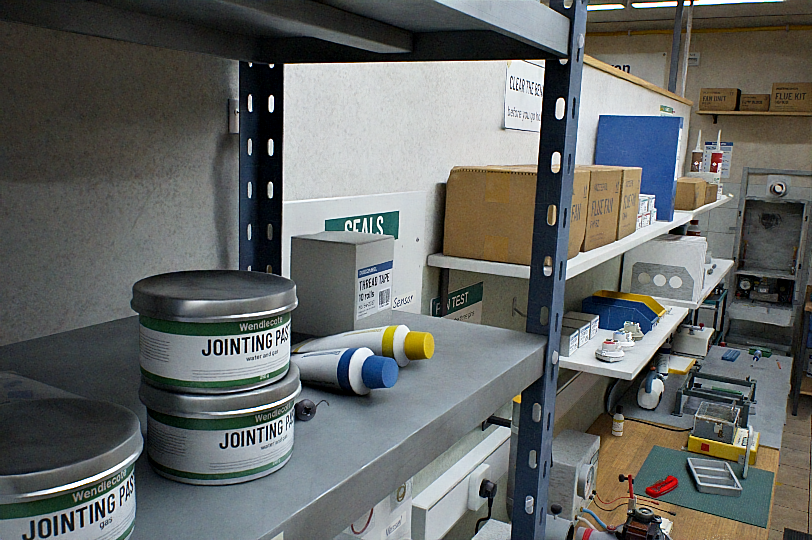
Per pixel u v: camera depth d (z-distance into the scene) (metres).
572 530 1.650
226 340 0.367
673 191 2.112
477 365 0.606
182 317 0.359
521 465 0.745
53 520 0.289
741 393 2.997
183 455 0.377
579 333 1.921
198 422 0.373
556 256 0.664
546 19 0.578
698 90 5.804
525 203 1.225
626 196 1.648
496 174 1.242
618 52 6.064
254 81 0.835
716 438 2.363
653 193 2.123
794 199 5.530
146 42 0.682
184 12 0.672
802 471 4.306
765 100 5.402
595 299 2.247
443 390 0.542
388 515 1.241
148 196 0.752
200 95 0.798
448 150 1.345
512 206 1.237
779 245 5.543
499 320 1.681
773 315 5.154
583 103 2.052
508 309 1.724
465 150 1.409
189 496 0.368
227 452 0.378
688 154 5.903
